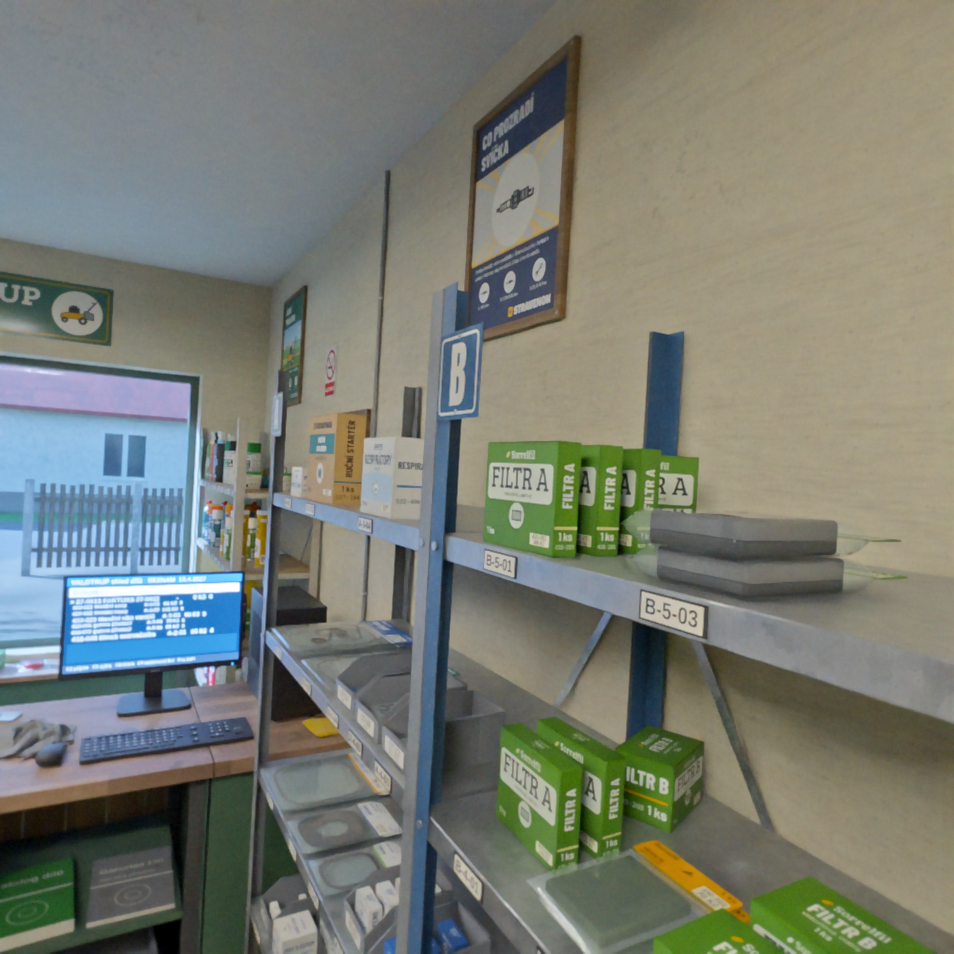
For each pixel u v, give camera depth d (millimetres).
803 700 833
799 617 420
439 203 1857
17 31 1592
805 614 431
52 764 1687
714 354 982
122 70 1730
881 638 372
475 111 1690
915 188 743
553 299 1334
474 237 1644
